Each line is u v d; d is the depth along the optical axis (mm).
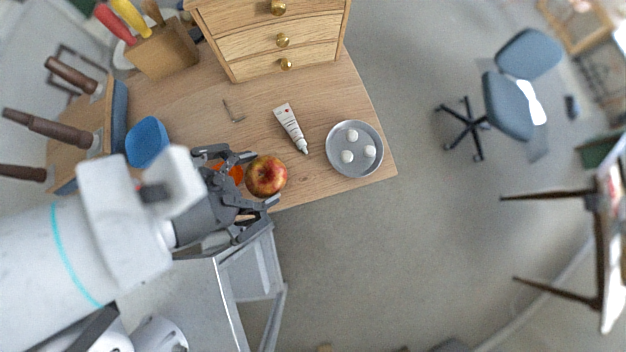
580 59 1381
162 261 101
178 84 372
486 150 1171
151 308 332
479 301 981
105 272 85
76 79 234
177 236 146
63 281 61
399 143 1186
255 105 357
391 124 1209
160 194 90
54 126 183
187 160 106
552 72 1342
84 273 73
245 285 825
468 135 1192
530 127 696
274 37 274
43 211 68
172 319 329
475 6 1481
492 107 721
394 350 953
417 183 1142
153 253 99
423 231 1090
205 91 366
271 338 531
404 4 1430
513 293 967
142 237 98
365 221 1110
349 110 353
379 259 1070
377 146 332
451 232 1082
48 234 63
